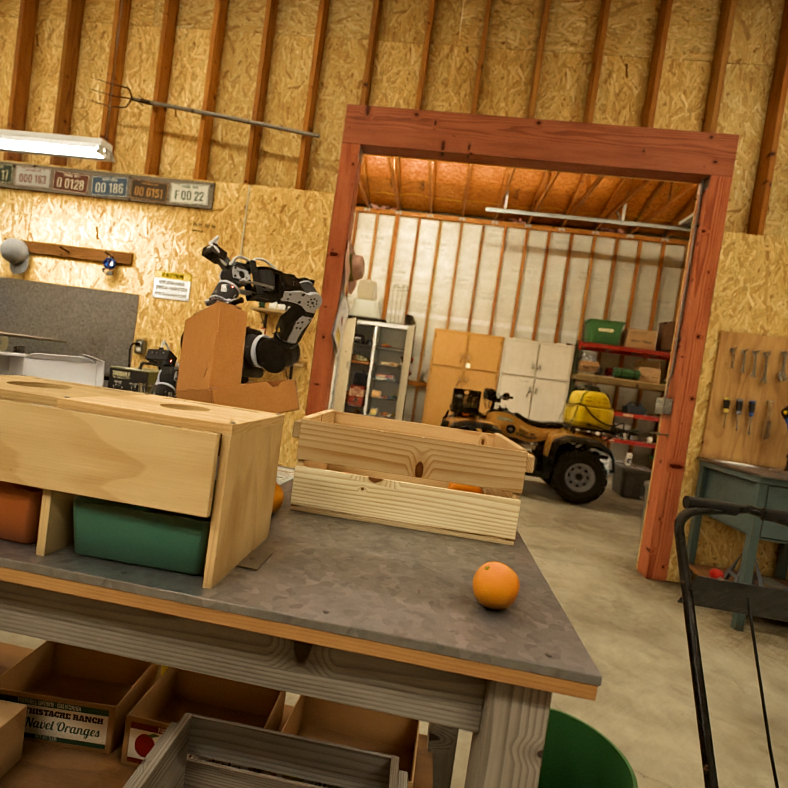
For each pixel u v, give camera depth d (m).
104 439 0.569
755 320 3.201
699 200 3.283
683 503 1.129
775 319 3.188
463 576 0.719
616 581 3.178
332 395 8.550
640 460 8.730
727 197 3.205
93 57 3.825
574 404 5.694
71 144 3.019
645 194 7.840
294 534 0.796
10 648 1.346
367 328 9.108
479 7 3.491
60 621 0.630
